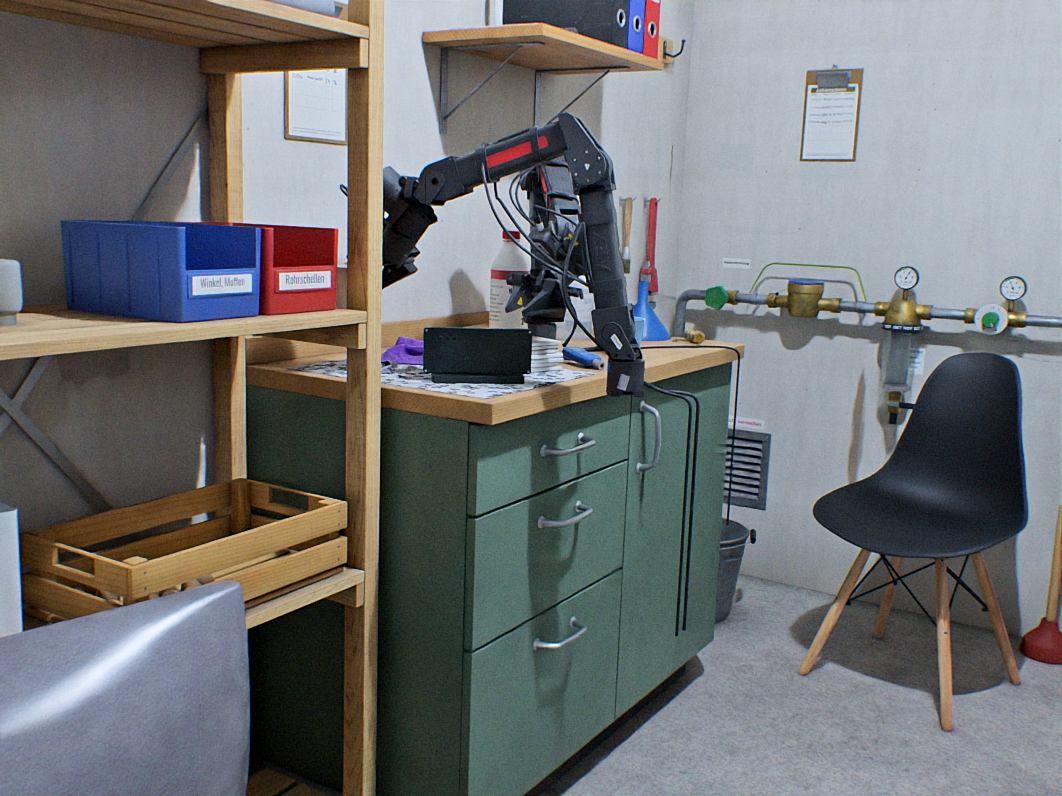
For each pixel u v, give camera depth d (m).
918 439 2.815
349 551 1.728
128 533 1.614
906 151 3.021
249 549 1.513
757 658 2.801
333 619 1.865
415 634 1.767
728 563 2.981
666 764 2.246
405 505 1.743
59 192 1.574
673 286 3.430
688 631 2.493
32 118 1.525
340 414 1.794
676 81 3.264
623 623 2.183
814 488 3.291
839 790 2.172
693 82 3.332
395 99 2.178
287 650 1.938
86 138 1.600
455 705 1.740
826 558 3.299
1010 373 2.671
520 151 1.691
